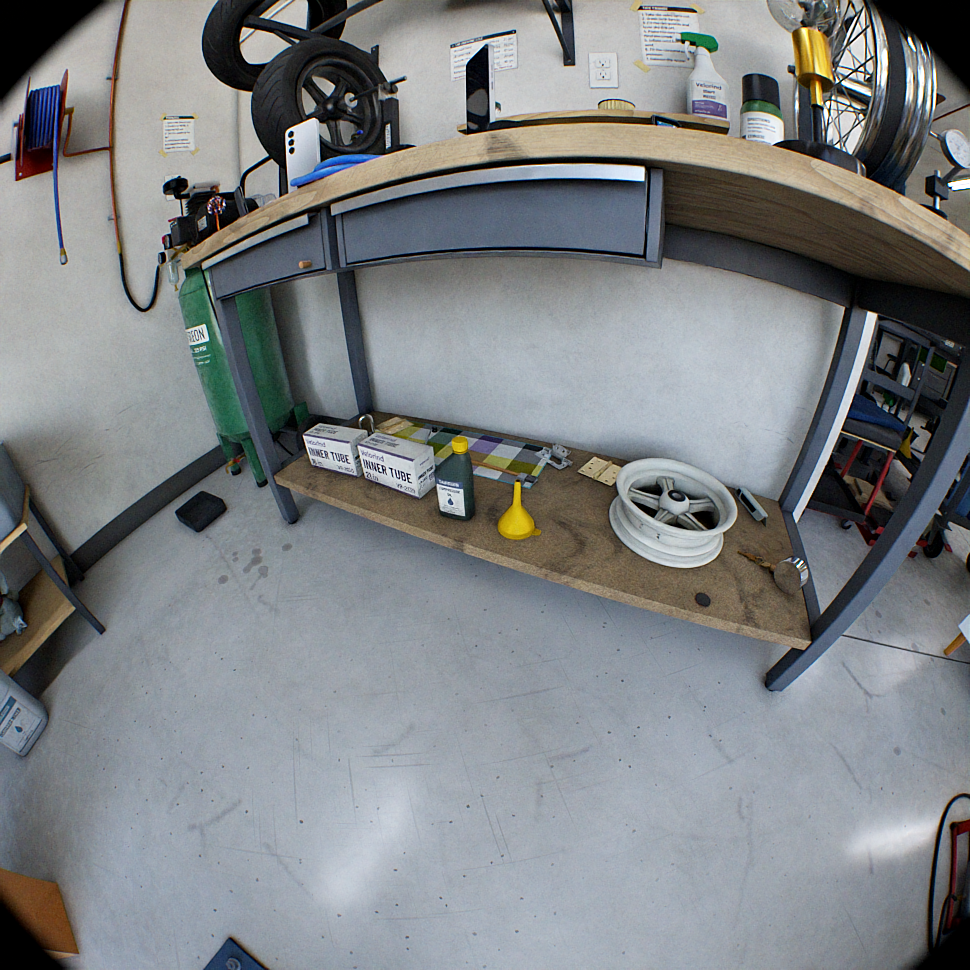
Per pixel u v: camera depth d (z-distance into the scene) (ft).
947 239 0.323
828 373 1.968
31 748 0.992
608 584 2.125
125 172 1.691
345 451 2.981
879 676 1.764
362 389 4.068
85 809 0.912
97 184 1.462
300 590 2.901
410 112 2.169
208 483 4.354
